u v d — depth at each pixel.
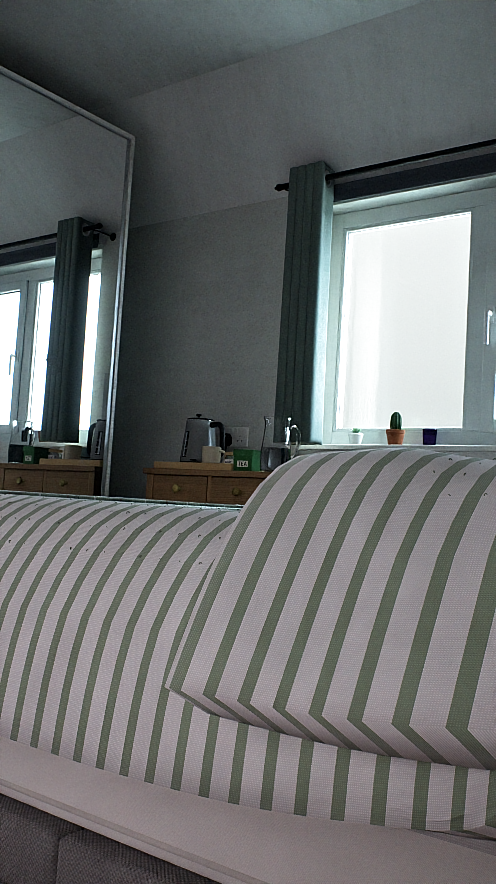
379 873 0.566
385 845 0.565
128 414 4.271
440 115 3.213
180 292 4.135
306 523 0.526
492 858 0.522
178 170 3.978
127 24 3.214
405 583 0.457
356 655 0.444
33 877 0.755
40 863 0.751
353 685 0.434
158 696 0.568
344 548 0.498
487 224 3.333
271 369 3.763
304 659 0.459
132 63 3.504
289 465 0.596
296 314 3.472
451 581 0.442
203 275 4.055
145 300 4.273
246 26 3.179
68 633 0.641
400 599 0.452
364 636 0.449
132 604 0.619
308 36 3.221
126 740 0.574
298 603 0.485
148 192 4.159
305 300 3.451
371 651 0.440
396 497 0.515
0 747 0.810
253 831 0.629
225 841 0.643
